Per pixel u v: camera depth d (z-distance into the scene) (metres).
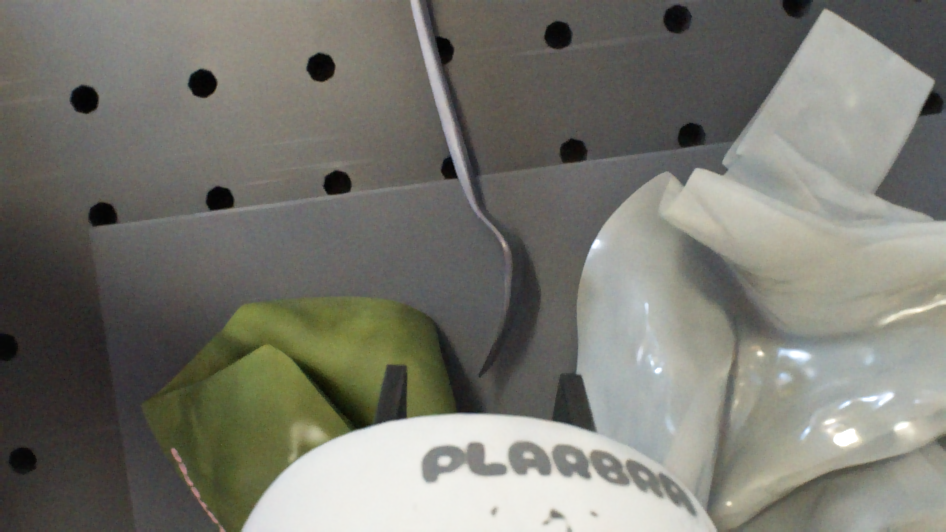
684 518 0.068
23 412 0.228
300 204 0.221
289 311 0.170
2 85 0.223
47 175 0.225
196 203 0.225
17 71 0.223
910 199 0.221
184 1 0.222
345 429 0.162
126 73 0.223
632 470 0.070
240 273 0.222
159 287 0.222
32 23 0.223
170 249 0.221
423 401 0.179
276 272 0.222
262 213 0.221
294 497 0.068
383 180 0.225
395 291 0.222
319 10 0.222
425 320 0.211
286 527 0.063
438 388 0.189
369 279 0.222
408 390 0.177
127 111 0.224
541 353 0.223
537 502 0.061
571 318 0.222
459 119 0.224
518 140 0.224
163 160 0.224
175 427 0.191
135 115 0.224
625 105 0.224
